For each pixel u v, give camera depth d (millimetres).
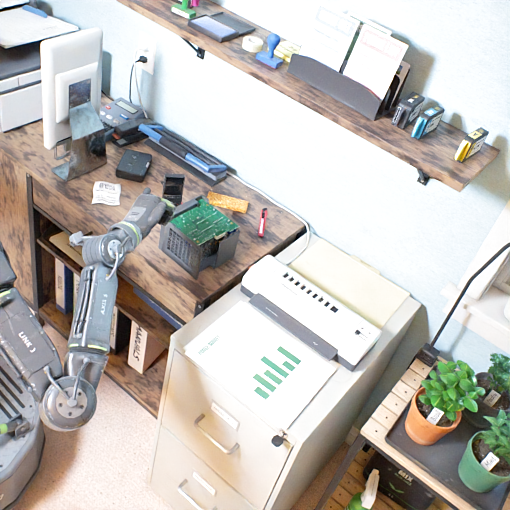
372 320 1561
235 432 1413
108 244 1163
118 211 1650
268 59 1417
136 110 1953
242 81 1717
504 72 1274
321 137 1634
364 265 1717
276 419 1284
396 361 1826
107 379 2122
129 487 1859
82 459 1895
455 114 1379
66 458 1887
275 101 1676
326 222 1755
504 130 1327
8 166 1819
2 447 1616
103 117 1906
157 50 1869
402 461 1395
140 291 1670
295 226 1753
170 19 1513
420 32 1346
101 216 1622
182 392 1483
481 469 1303
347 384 1397
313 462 1672
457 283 1573
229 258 1590
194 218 1530
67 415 1039
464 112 1364
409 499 1787
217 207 1747
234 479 1515
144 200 1290
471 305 1526
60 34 1799
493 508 1348
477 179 1415
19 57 1770
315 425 1300
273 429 1316
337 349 1423
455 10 1280
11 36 1745
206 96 1828
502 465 1337
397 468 1752
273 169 1791
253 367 1372
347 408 1602
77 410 1048
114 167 1790
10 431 1646
